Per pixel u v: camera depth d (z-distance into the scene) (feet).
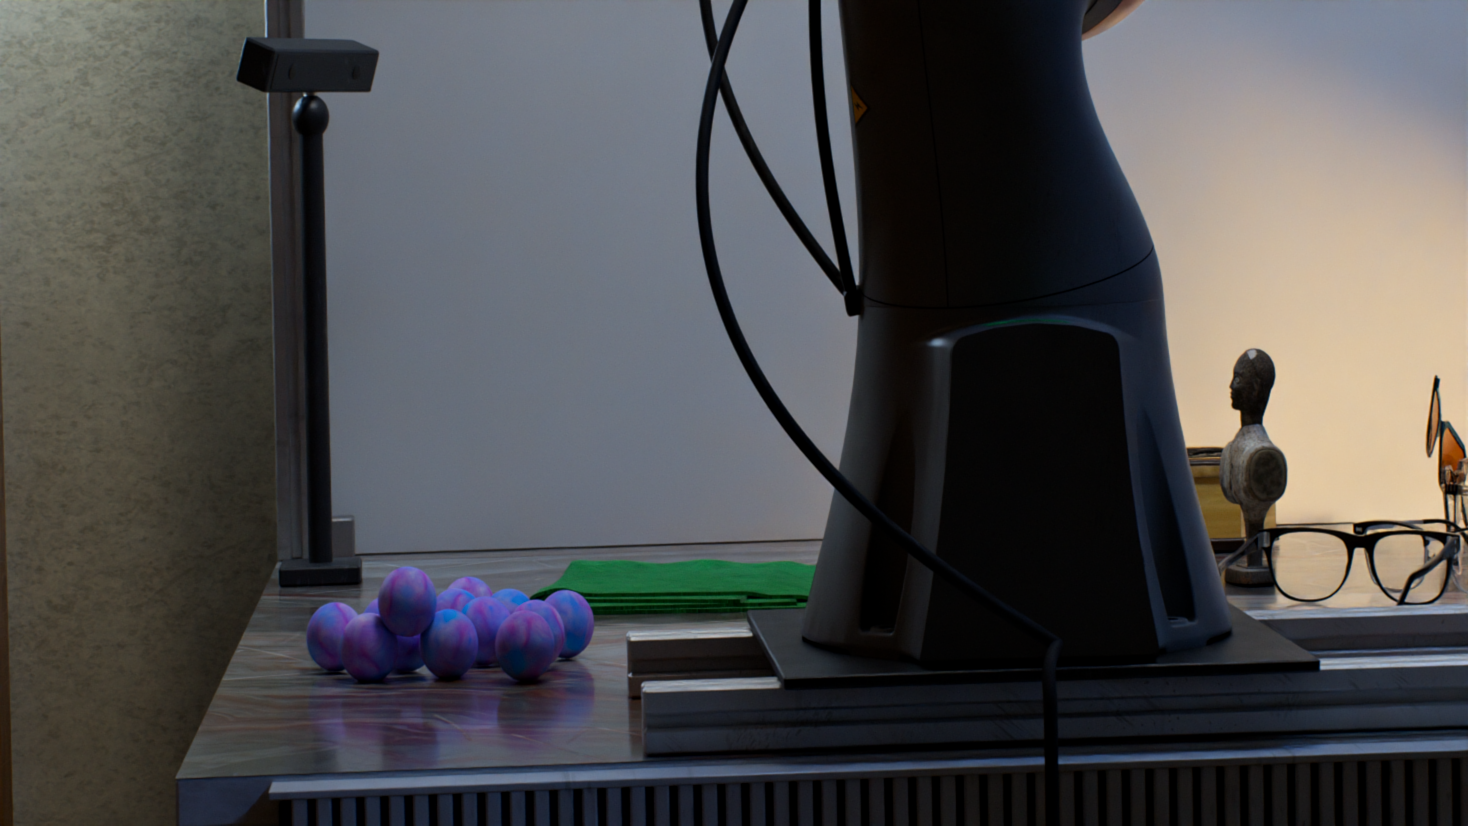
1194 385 10.235
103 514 10.428
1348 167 10.237
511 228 10.093
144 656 10.454
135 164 10.394
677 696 6.745
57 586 10.425
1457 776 6.715
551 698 7.471
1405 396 10.275
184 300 10.421
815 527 10.183
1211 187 10.215
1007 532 6.721
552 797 6.609
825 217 10.148
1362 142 10.237
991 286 6.872
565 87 10.087
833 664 6.821
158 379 10.424
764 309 10.148
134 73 10.383
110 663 10.447
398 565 9.835
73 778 10.452
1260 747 6.766
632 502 10.147
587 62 10.088
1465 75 10.247
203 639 10.466
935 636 6.727
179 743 10.472
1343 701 6.843
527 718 7.225
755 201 10.134
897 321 6.972
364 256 10.071
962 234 6.875
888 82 6.884
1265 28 10.205
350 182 10.060
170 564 10.449
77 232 10.388
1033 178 6.846
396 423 10.096
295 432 10.003
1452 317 10.274
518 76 10.077
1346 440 10.269
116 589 10.439
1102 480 6.722
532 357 10.112
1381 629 7.527
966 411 6.710
